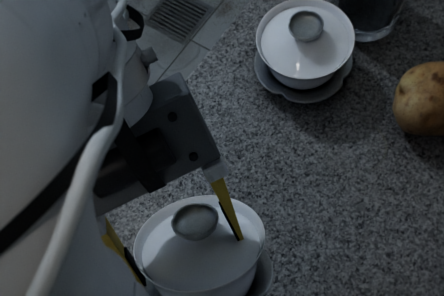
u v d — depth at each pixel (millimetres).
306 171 694
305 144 708
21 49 161
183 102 422
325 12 710
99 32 272
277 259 655
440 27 760
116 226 682
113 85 210
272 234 667
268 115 726
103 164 422
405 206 670
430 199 672
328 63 680
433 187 677
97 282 179
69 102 172
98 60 262
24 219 157
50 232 163
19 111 157
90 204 181
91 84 215
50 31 175
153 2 1942
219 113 732
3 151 155
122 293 195
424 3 776
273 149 708
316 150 704
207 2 1929
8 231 156
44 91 163
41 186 161
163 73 1833
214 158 445
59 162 165
